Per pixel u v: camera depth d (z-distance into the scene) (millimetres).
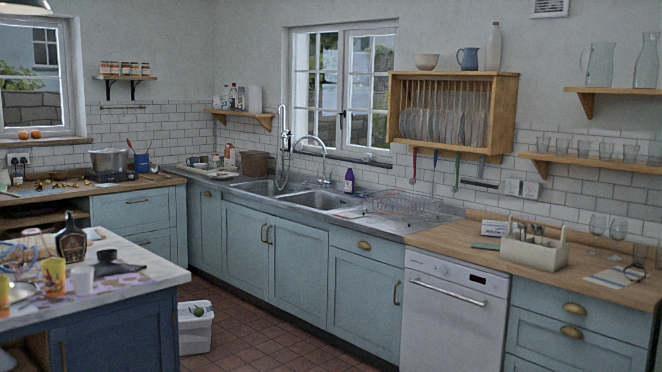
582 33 2703
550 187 2915
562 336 2358
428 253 2797
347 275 3285
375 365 3292
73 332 1985
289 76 4446
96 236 2706
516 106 2994
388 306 3074
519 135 3006
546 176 2915
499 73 2795
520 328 2498
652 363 2179
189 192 4525
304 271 3575
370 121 3912
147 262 2374
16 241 2519
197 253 4555
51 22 4273
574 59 2746
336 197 3914
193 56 4931
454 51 3237
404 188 3635
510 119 2969
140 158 4531
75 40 4314
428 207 3330
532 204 3000
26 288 1999
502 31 3004
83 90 4317
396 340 3050
